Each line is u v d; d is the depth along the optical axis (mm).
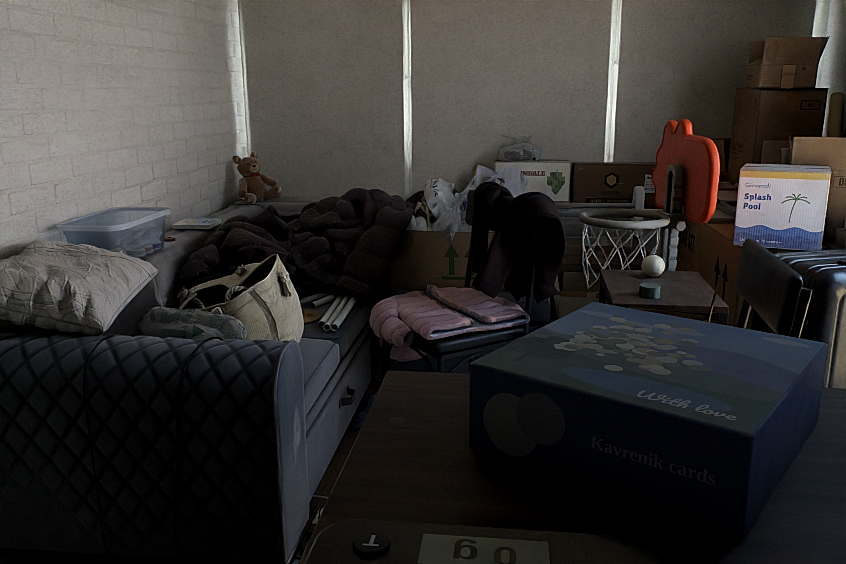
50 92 2403
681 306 1890
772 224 2533
